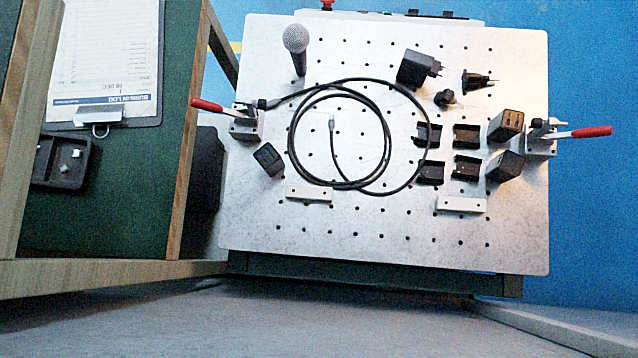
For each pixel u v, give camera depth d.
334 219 0.829
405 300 1.245
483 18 1.729
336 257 0.816
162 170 0.785
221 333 0.506
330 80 0.879
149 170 0.786
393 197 0.832
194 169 1.303
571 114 1.648
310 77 0.881
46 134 0.782
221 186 1.448
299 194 0.817
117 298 0.740
